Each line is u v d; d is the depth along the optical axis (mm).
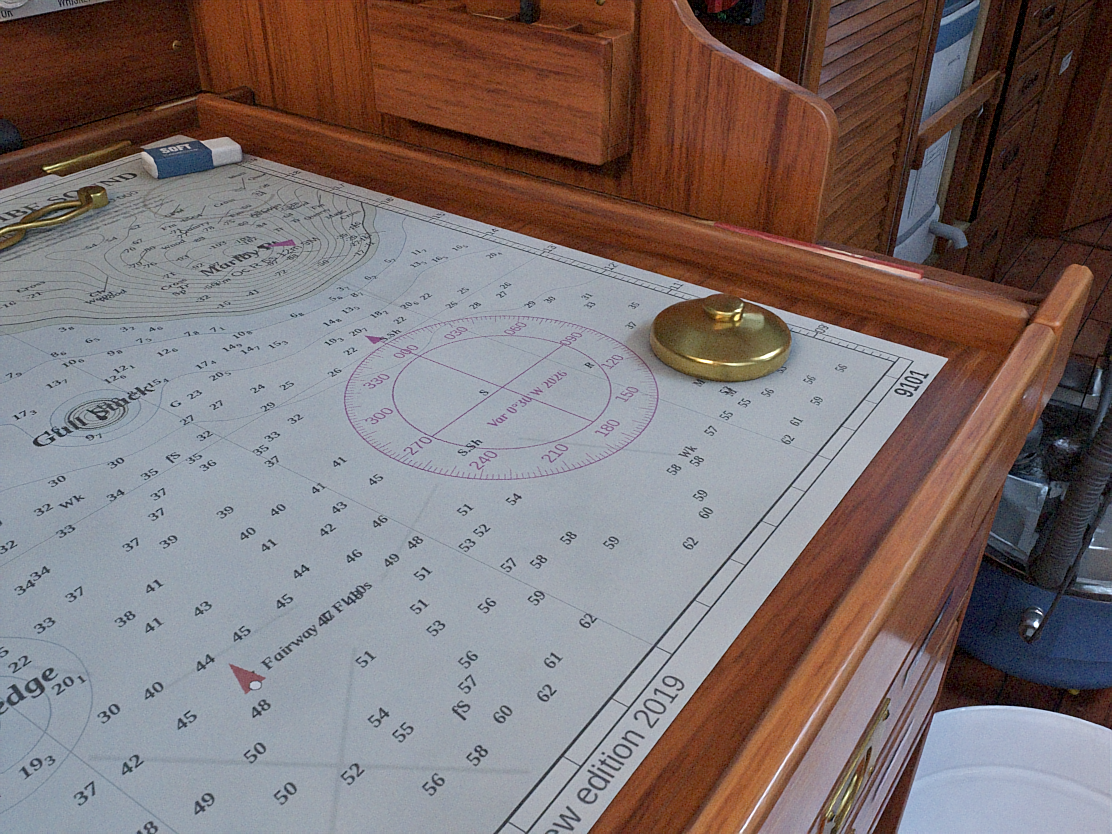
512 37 549
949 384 431
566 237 552
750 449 388
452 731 276
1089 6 2522
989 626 1402
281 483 366
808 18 1078
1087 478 1086
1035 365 410
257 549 336
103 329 459
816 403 415
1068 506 1111
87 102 694
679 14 529
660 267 522
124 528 344
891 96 1415
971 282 513
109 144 652
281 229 553
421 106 606
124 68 708
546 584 324
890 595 297
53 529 343
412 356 442
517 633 306
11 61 644
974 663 1546
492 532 345
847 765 402
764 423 403
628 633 307
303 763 267
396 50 598
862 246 1523
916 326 473
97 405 407
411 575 327
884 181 1510
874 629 287
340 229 554
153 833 249
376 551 336
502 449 385
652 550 339
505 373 431
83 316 468
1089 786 1161
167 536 341
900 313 474
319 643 302
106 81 701
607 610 315
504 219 571
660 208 588
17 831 249
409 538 342
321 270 512
